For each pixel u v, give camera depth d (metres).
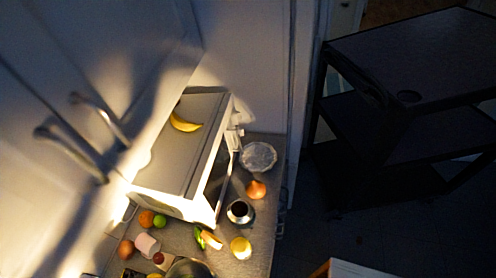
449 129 0.806
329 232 1.284
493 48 0.577
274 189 0.724
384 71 0.697
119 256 0.715
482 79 0.531
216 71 0.749
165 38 0.486
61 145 0.247
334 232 1.273
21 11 0.224
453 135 0.785
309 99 1.372
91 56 0.318
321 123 1.842
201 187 0.561
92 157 0.334
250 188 0.700
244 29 0.588
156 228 0.799
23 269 0.250
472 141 0.739
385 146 0.695
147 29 0.427
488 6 1.426
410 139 0.851
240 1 0.531
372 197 1.152
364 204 1.147
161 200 0.641
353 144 0.945
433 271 0.961
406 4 2.511
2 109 0.219
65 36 0.280
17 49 0.226
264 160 0.797
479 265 0.892
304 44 0.554
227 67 0.717
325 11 0.929
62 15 0.270
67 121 0.291
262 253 0.609
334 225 1.298
